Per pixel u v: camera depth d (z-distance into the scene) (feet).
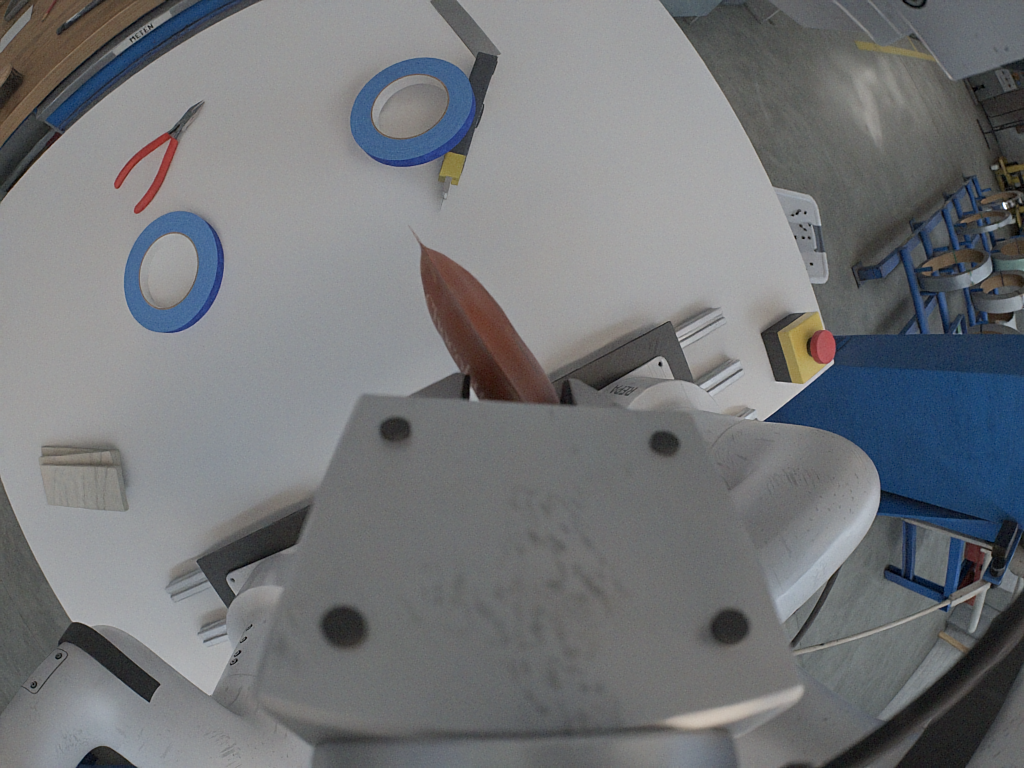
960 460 2.089
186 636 1.276
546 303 1.494
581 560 0.207
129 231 1.171
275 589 1.044
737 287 1.648
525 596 0.189
